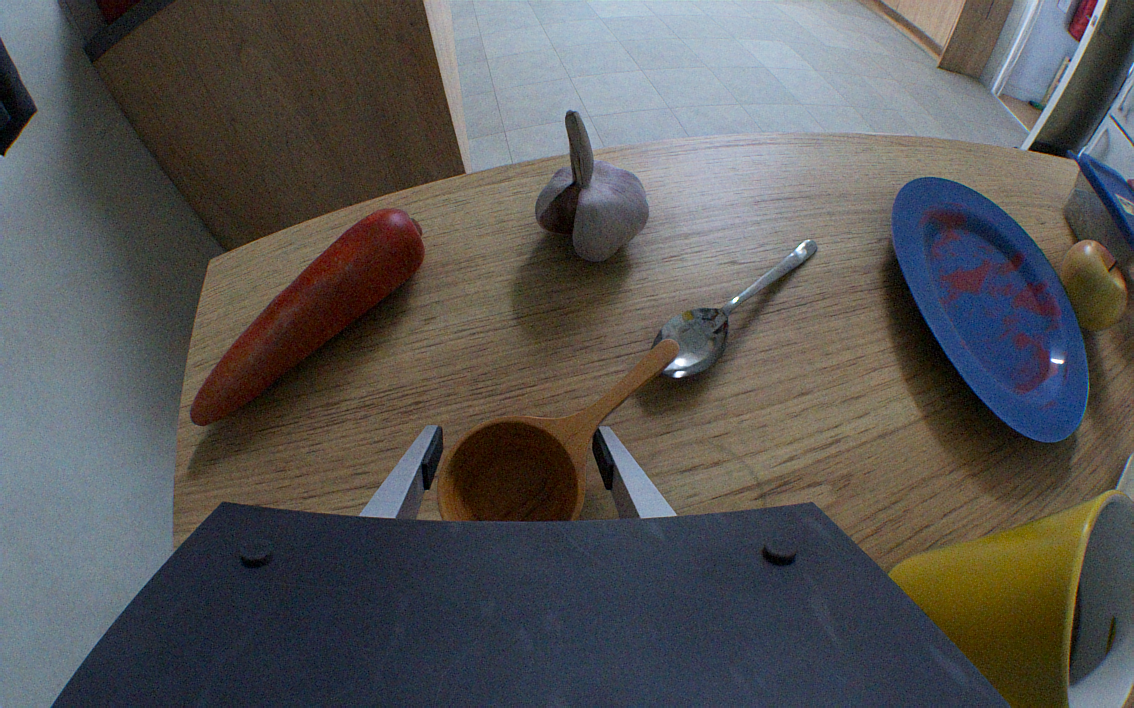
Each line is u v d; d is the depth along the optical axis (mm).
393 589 60
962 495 169
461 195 261
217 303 239
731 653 50
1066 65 1456
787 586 62
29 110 182
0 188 211
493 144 1394
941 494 171
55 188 322
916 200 231
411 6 530
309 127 659
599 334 215
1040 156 308
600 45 1700
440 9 904
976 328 201
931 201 232
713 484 183
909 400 193
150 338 556
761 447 188
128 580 392
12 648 148
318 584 58
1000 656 69
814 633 52
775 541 71
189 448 197
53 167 310
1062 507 155
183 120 531
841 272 228
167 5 347
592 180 206
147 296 555
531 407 201
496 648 51
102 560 355
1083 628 68
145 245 551
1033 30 1245
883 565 161
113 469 424
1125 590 54
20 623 177
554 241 241
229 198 715
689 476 185
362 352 217
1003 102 1781
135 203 518
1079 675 57
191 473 191
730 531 78
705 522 81
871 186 260
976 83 1844
